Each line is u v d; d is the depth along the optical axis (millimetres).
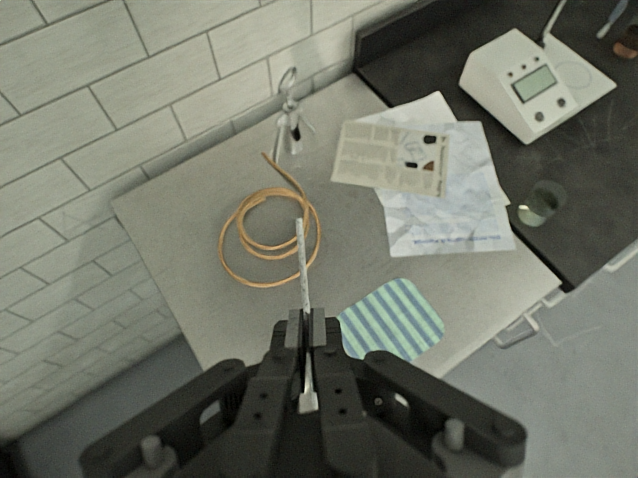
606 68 893
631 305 1597
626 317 1578
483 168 787
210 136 853
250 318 674
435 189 768
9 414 1264
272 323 670
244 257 719
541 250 718
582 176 779
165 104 727
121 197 772
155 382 1499
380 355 151
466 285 693
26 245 789
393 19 847
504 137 819
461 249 720
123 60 622
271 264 713
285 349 162
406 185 772
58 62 571
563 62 880
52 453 1406
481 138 817
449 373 1500
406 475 104
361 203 761
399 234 731
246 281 693
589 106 850
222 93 783
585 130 824
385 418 150
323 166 795
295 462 111
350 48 894
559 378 1489
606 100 856
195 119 794
